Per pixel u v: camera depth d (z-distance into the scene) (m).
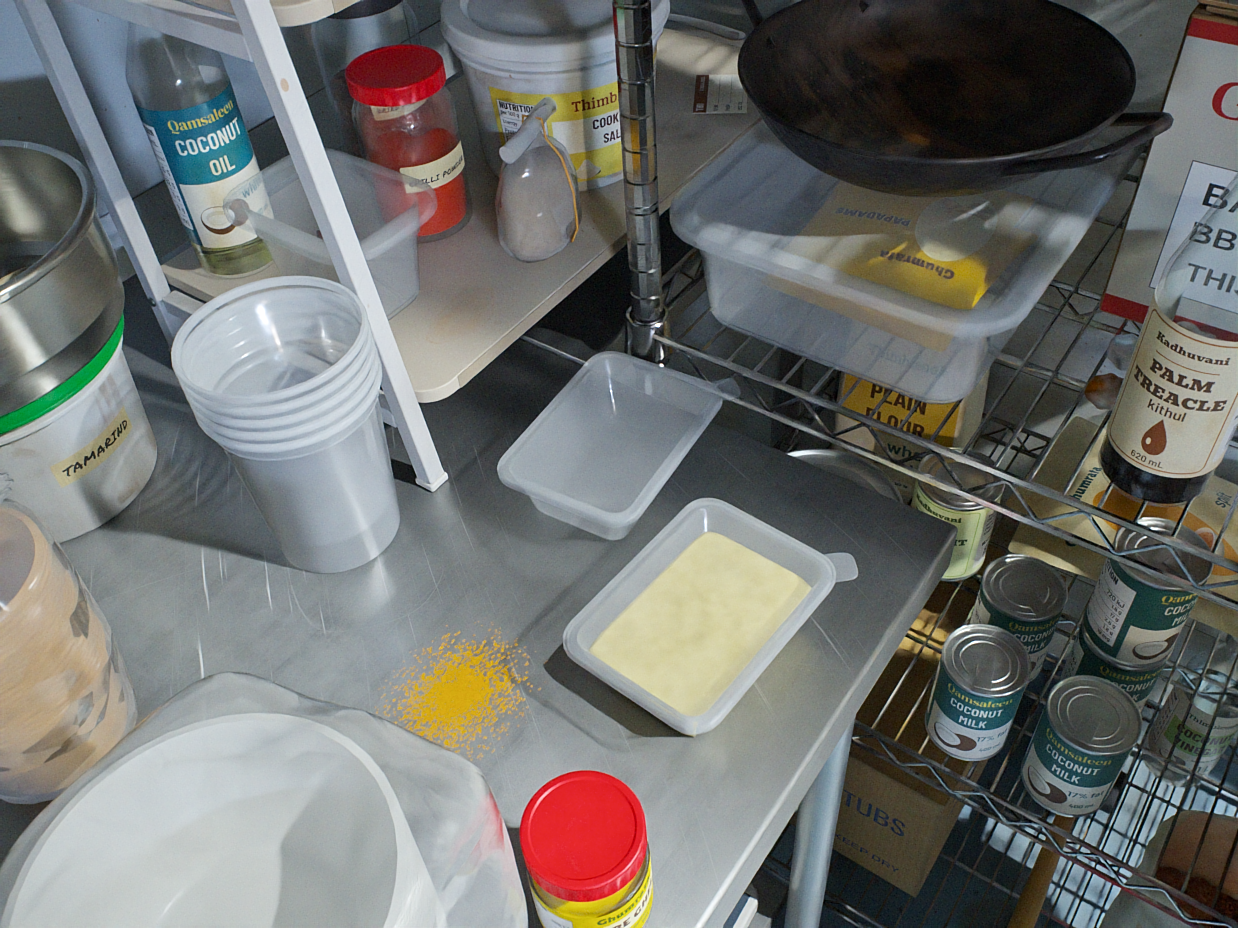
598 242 0.893
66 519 0.788
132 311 0.998
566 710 0.682
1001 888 1.318
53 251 0.665
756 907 1.222
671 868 0.608
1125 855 1.335
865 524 0.773
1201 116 0.730
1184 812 1.103
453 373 0.789
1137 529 0.707
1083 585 1.464
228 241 0.857
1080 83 0.809
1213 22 0.692
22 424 0.708
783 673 0.692
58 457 0.752
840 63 0.878
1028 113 0.830
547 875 0.519
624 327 0.943
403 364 0.757
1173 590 0.873
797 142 0.742
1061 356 1.264
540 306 0.839
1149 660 0.943
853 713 0.707
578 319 0.953
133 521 0.815
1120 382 0.762
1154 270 0.816
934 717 1.014
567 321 0.952
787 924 1.233
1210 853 1.144
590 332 0.940
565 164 0.845
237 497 0.826
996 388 1.347
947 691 0.971
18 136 1.004
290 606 0.751
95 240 0.716
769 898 1.246
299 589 0.761
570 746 0.664
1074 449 1.174
